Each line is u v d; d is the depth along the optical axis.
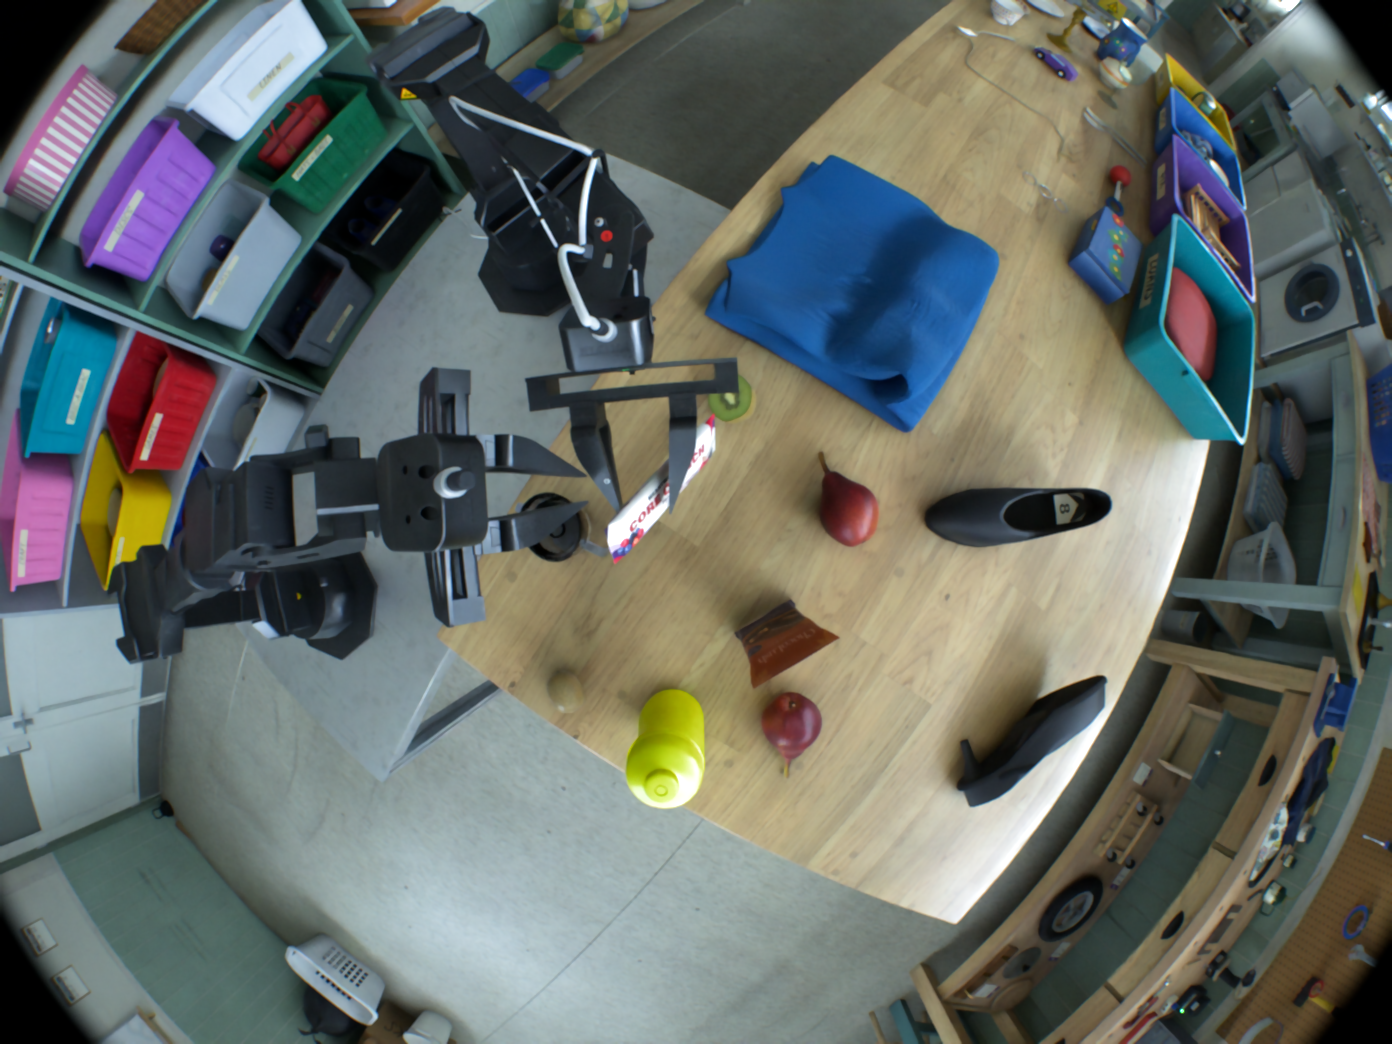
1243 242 0.490
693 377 0.563
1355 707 0.494
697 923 1.370
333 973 1.146
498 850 1.377
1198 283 0.535
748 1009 1.352
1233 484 1.435
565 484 0.558
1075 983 0.979
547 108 1.306
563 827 1.382
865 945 1.366
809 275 0.554
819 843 0.544
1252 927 0.448
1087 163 0.584
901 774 0.548
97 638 0.879
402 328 0.679
